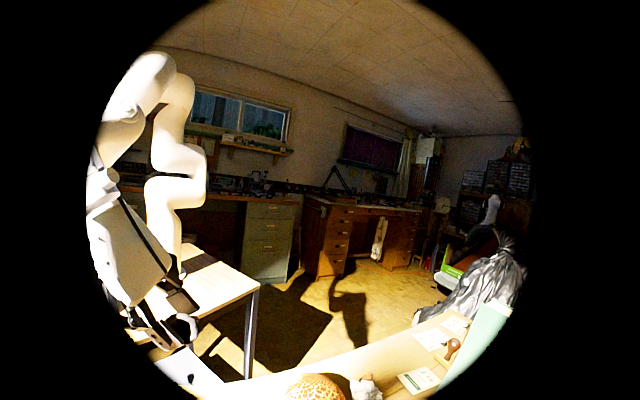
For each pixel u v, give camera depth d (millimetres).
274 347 1218
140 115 233
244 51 1754
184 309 245
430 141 2948
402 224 2624
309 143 2509
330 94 2517
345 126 2685
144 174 1506
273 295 1804
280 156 2374
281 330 1384
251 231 1778
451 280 1493
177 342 191
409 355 424
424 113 2579
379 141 2953
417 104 2352
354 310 1751
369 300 1944
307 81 2261
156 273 209
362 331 1485
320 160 2620
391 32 1248
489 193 2499
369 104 2653
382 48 1452
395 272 2718
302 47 1610
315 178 2634
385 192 3186
